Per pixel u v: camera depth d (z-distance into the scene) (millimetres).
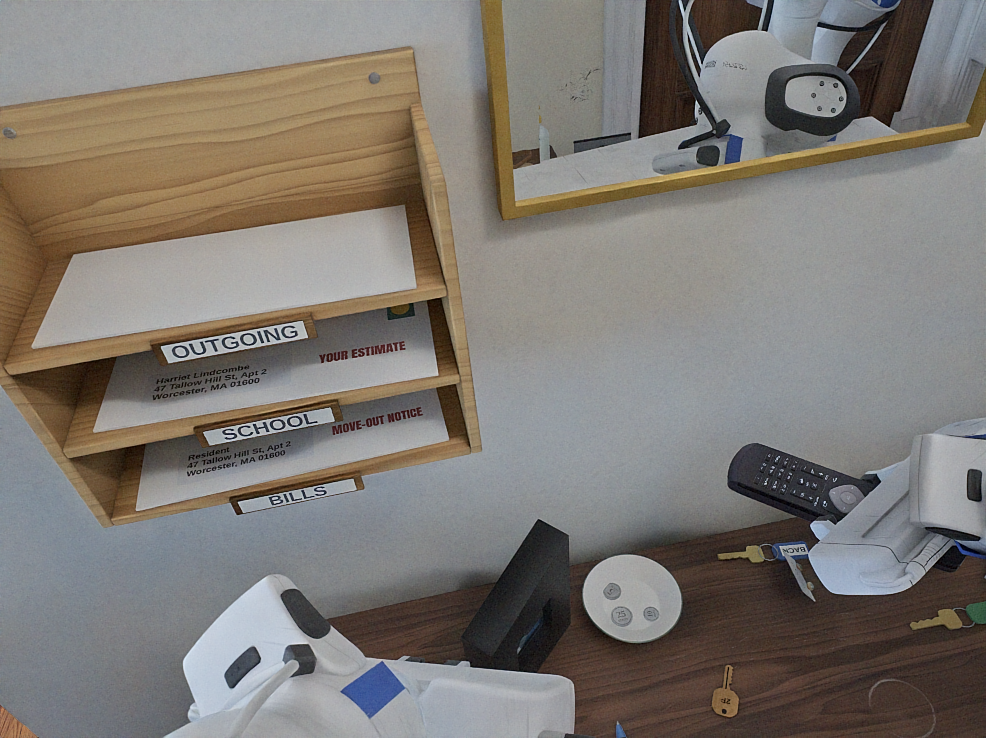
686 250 671
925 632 808
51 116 488
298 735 282
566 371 740
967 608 819
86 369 580
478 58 526
